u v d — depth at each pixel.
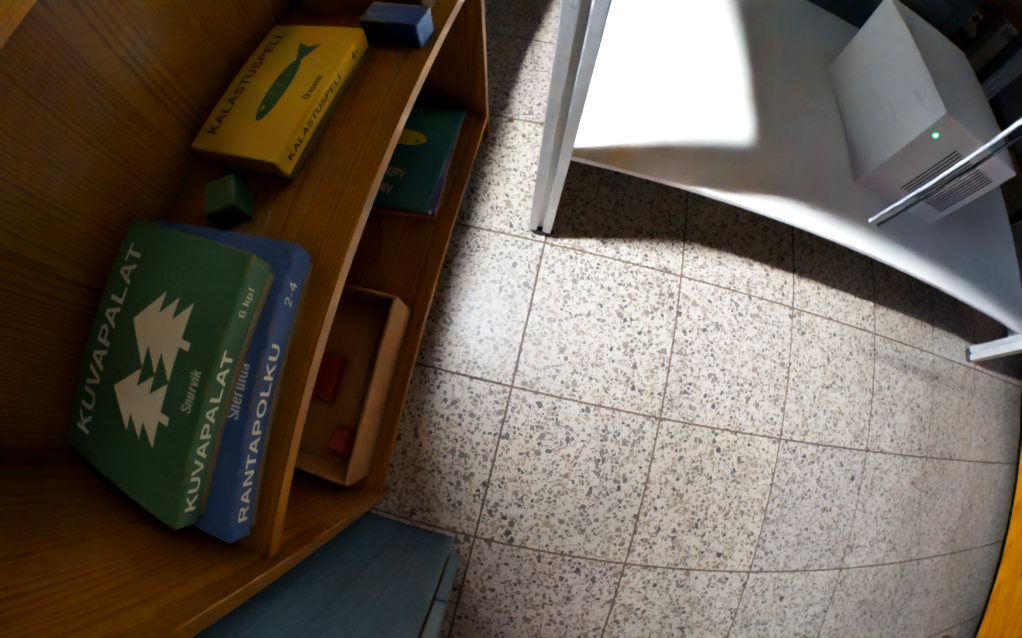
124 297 0.273
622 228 0.846
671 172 0.617
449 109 0.776
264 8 0.426
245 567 0.276
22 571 0.108
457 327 0.798
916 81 0.419
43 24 0.151
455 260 0.830
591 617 0.657
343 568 0.453
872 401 0.745
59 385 0.266
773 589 0.651
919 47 0.397
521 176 0.876
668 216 0.853
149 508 0.231
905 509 0.669
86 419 0.246
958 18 0.585
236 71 0.429
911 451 0.706
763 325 0.793
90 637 0.106
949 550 0.616
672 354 0.782
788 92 0.673
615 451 0.739
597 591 0.671
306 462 0.589
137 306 0.271
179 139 0.377
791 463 0.720
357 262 0.747
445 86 0.753
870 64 0.542
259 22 0.430
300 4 0.481
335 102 0.420
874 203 0.612
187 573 0.226
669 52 0.687
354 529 0.601
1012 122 0.622
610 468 0.731
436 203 0.750
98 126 0.259
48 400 0.251
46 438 0.245
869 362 0.767
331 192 0.397
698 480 0.720
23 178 0.191
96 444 0.241
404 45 0.441
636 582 0.673
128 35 0.249
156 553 0.228
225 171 0.408
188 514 0.244
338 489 0.602
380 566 0.494
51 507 0.188
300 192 0.397
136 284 0.275
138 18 0.251
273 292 0.319
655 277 0.820
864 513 0.678
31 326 0.227
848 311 0.799
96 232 0.294
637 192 0.867
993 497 0.635
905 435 0.718
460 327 0.798
